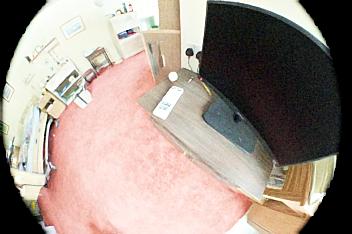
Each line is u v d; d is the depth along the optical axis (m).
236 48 0.169
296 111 0.089
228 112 0.363
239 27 0.120
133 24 1.442
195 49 0.403
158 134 0.929
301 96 0.068
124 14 1.102
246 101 0.236
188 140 0.337
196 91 0.457
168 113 0.390
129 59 1.989
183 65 0.592
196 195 0.611
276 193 0.135
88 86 1.642
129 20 1.308
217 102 0.393
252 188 0.206
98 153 0.844
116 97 1.270
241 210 0.444
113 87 1.419
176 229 0.439
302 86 0.059
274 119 0.159
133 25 1.483
